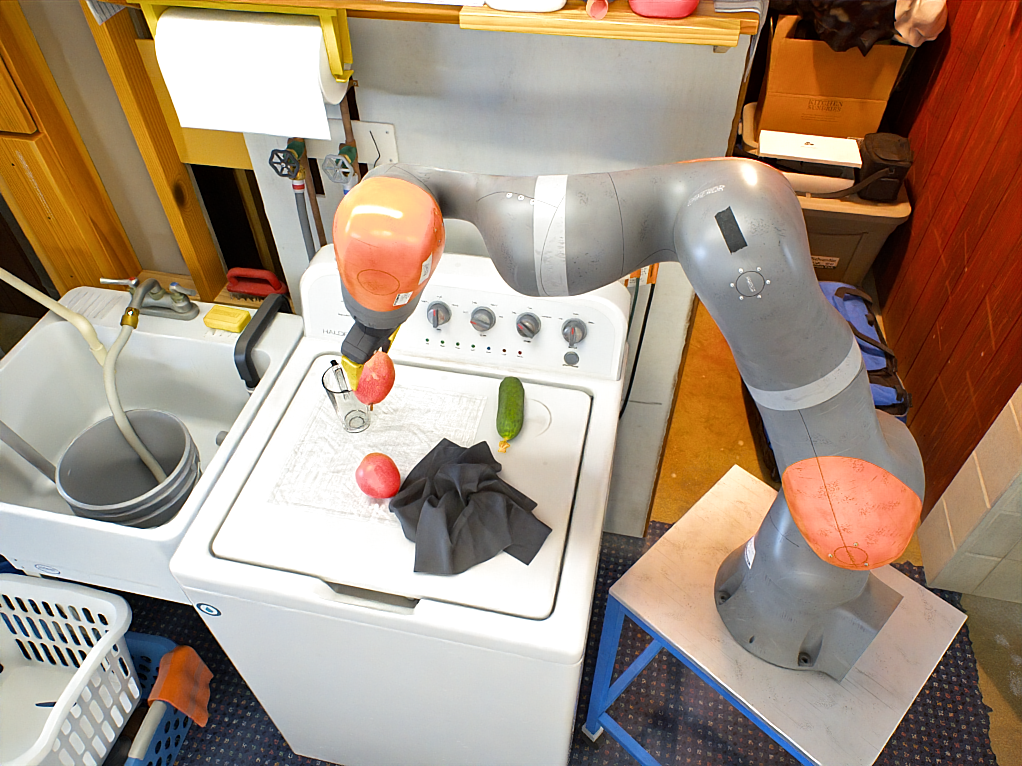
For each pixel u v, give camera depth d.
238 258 2.556
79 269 1.900
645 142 1.356
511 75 1.320
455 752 1.555
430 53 1.324
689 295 1.582
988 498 1.876
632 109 1.317
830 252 2.887
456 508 1.251
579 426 1.381
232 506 1.289
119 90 1.538
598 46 1.252
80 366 1.770
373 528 1.235
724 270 0.732
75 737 1.720
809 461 0.906
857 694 1.172
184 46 1.179
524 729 1.366
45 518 1.324
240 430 1.454
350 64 1.269
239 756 1.865
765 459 2.423
